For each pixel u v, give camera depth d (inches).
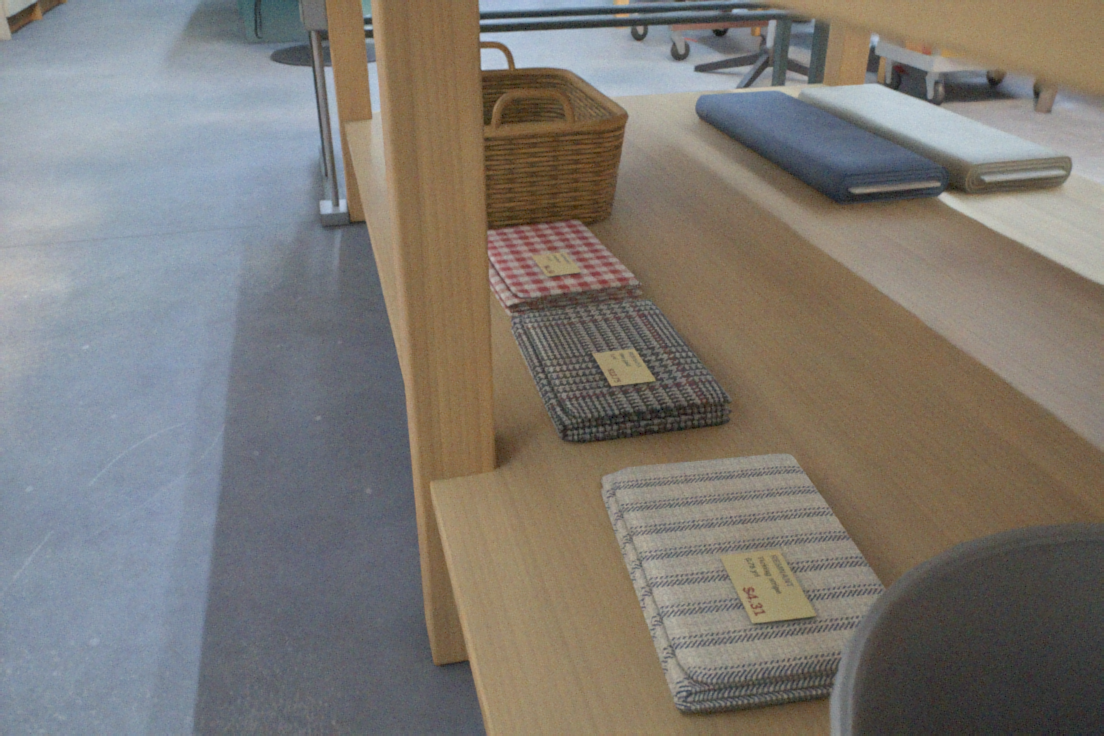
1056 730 14.99
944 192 59.99
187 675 36.30
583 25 88.90
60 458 49.55
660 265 49.48
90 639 38.00
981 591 13.54
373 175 63.87
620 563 28.58
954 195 59.45
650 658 25.18
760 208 57.44
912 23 3.22
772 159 64.96
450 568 28.60
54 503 46.07
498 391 37.85
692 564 26.64
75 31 174.25
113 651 37.42
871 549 29.09
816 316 43.88
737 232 53.78
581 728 23.16
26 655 37.26
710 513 28.75
